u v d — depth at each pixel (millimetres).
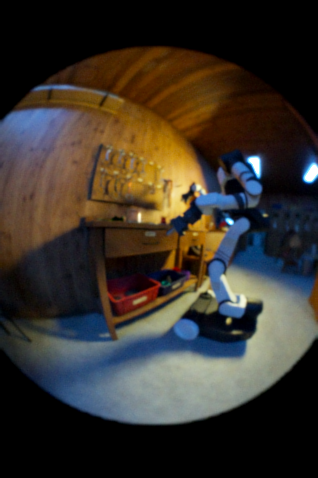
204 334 519
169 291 939
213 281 640
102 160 748
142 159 1024
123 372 251
